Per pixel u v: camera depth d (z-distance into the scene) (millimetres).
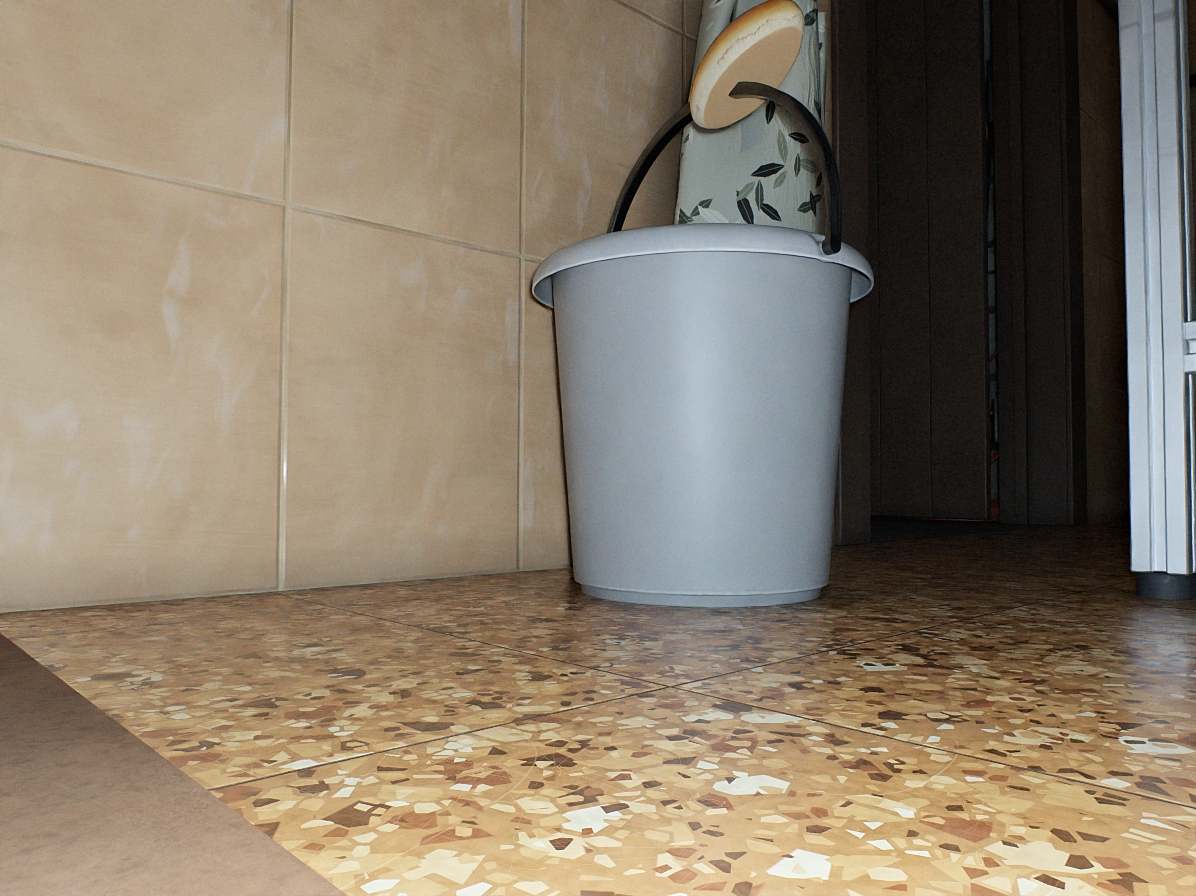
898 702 366
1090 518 2023
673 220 1072
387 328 804
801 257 647
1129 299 719
